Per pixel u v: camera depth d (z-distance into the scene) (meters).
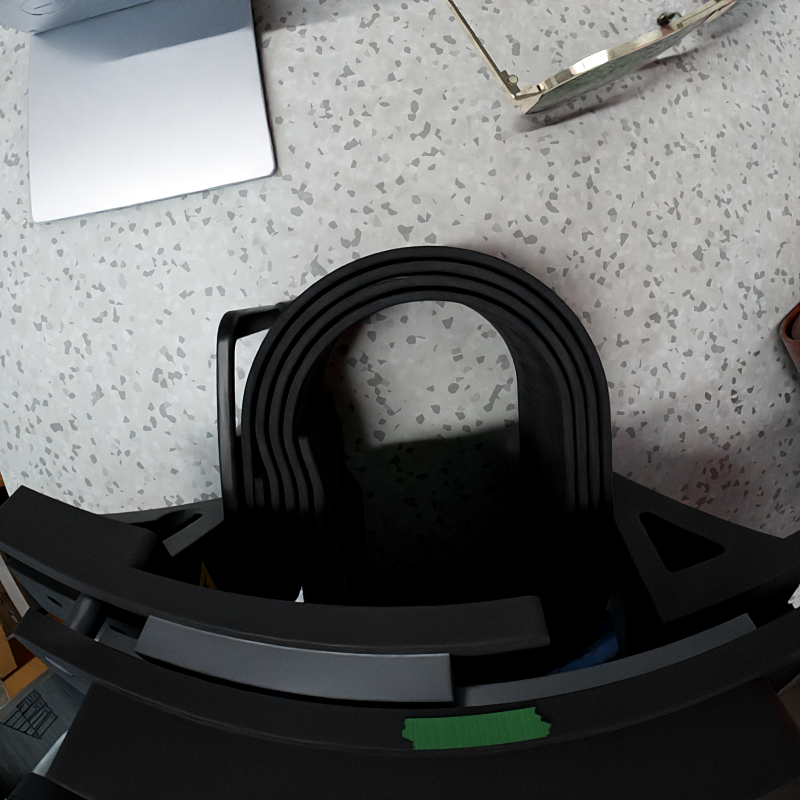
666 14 0.137
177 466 0.094
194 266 0.117
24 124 0.125
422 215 0.131
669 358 0.119
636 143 0.146
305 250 0.123
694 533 0.061
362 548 0.080
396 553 0.091
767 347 0.122
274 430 0.072
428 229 0.129
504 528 0.097
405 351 0.115
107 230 0.117
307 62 0.145
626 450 0.108
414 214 0.130
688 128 0.150
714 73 0.159
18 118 0.125
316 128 0.137
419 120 0.142
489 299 0.095
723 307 0.126
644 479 0.104
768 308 0.127
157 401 0.100
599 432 0.079
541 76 0.151
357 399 0.109
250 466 0.069
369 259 0.087
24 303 0.103
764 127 0.153
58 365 0.098
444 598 0.086
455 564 0.091
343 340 0.115
